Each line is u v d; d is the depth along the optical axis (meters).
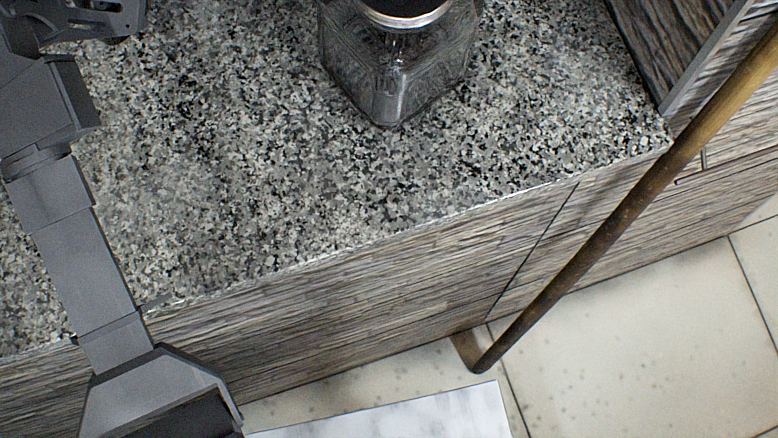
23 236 0.889
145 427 0.554
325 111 0.948
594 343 1.880
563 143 0.948
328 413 1.810
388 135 0.942
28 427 1.355
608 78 0.977
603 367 1.864
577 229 1.351
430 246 1.141
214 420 0.549
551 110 0.960
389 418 0.917
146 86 0.950
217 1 0.988
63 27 0.581
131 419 0.538
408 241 1.083
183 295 0.877
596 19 1.002
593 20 1.001
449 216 0.917
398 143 0.940
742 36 0.818
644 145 0.952
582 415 1.828
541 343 1.876
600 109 0.964
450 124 0.949
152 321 1.029
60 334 0.857
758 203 1.741
